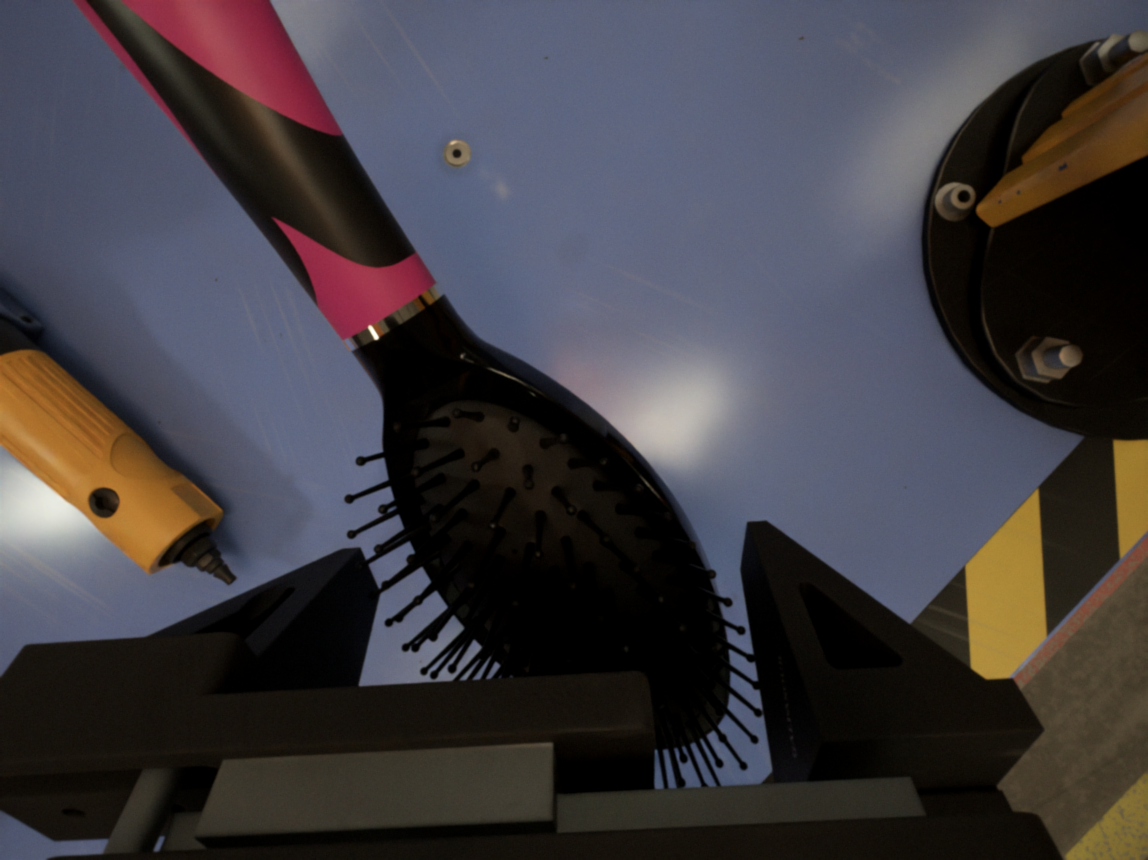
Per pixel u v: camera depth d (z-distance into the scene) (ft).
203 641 0.276
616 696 0.240
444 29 0.998
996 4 0.956
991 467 0.954
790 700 0.347
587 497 0.396
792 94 0.971
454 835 0.224
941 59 0.959
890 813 0.224
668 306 0.979
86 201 1.027
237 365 1.014
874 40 0.965
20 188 1.033
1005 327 0.903
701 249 0.977
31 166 1.032
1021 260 0.902
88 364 1.026
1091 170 0.711
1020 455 0.952
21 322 0.978
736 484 0.974
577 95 0.987
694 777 0.976
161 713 0.250
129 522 0.878
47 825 0.281
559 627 0.425
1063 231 0.899
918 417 0.960
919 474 0.960
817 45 0.969
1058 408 0.931
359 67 1.005
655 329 0.980
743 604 0.973
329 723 0.241
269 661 0.303
